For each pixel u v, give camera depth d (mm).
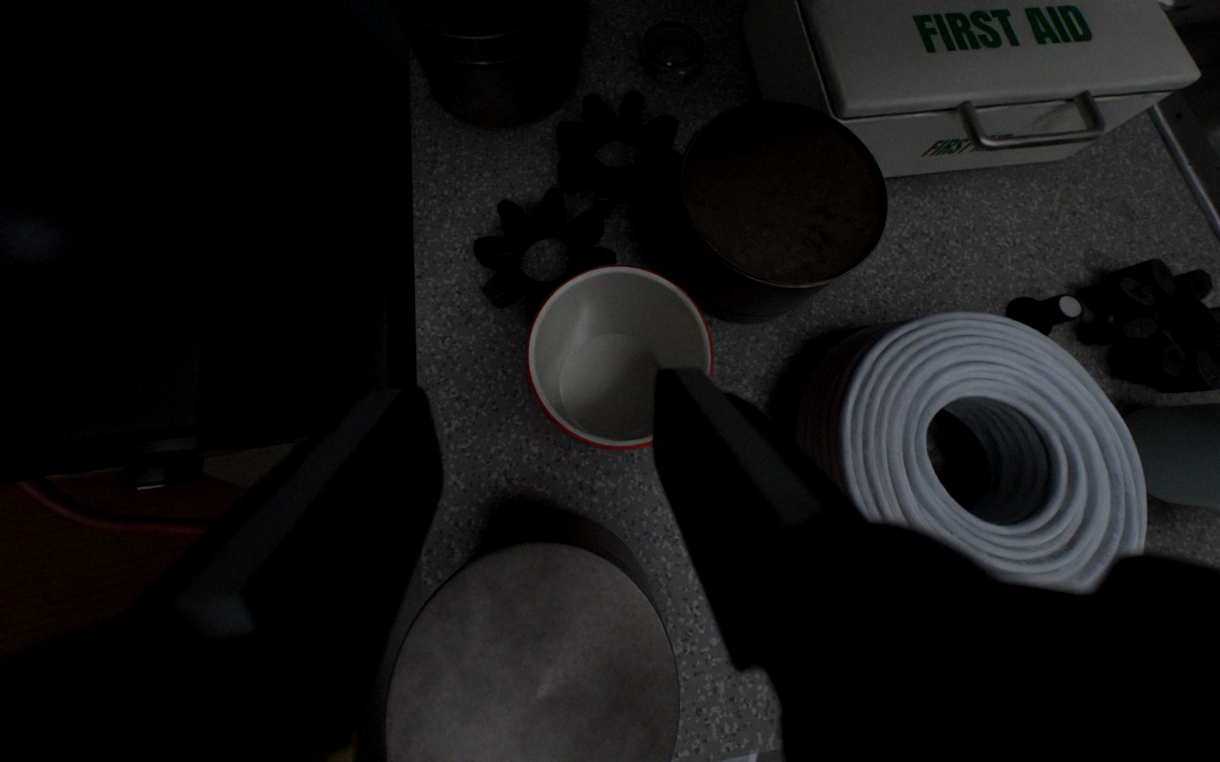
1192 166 305
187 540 527
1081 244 288
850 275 274
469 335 252
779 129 222
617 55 312
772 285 197
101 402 205
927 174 297
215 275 212
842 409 199
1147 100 248
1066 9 242
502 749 145
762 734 207
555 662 153
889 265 277
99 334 208
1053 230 290
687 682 212
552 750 146
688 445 52
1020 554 182
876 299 271
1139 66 234
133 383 208
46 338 203
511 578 159
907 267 278
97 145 168
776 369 256
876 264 277
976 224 288
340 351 321
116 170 173
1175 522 243
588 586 159
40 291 163
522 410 242
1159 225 295
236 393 230
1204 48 377
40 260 155
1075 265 284
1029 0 243
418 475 57
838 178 216
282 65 313
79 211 160
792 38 257
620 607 158
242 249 228
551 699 150
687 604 221
